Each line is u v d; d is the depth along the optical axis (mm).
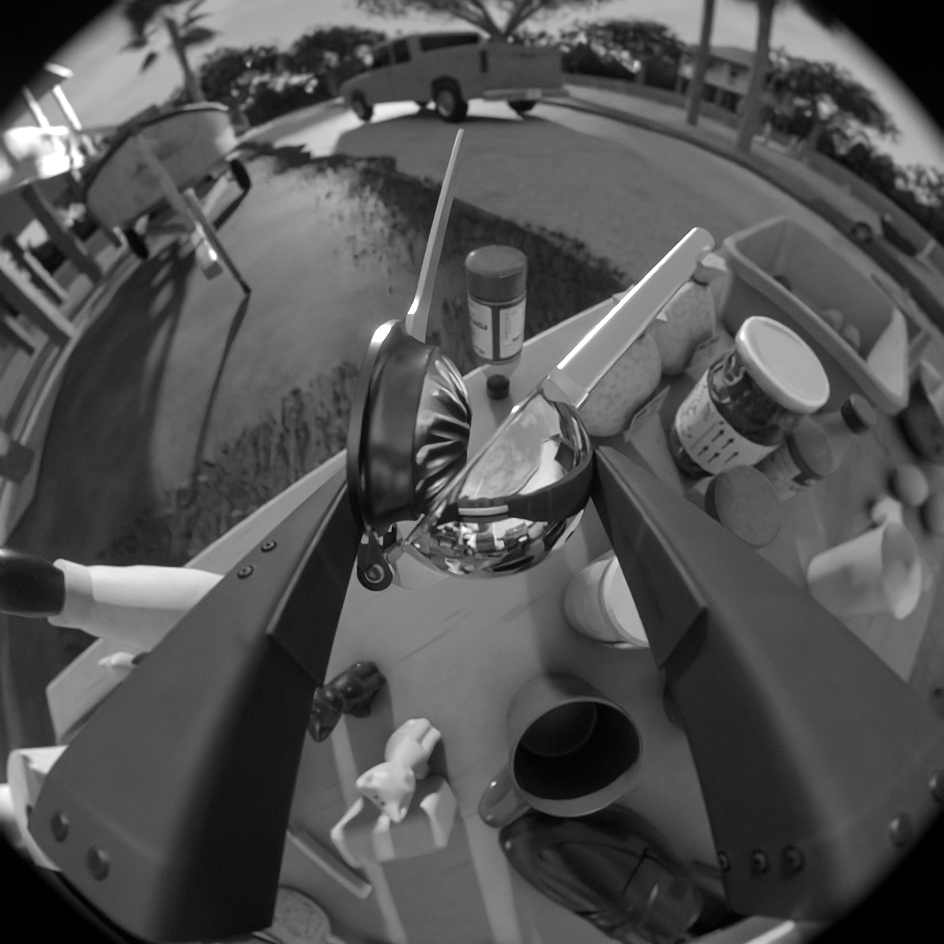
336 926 134
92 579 104
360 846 143
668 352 313
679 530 58
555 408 79
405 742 199
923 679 466
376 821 157
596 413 272
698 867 128
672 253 104
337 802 211
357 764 229
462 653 269
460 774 222
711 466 265
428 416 81
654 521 63
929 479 250
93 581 103
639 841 145
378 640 279
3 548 53
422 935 133
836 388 269
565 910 141
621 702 236
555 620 274
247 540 329
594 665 253
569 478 77
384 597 295
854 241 2090
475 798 210
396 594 295
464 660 266
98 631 100
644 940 69
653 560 61
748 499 179
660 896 95
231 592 52
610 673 248
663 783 194
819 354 270
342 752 234
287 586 56
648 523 63
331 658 273
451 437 89
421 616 285
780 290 263
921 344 393
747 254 350
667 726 219
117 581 117
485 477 71
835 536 260
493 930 135
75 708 228
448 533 75
